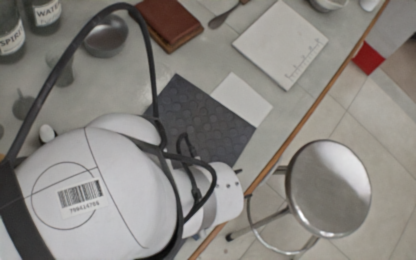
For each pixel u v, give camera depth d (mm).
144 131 325
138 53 768
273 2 884
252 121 752
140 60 763
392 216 1681
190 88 752
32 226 168
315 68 830
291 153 1714
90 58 747
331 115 1829
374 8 954
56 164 182
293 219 1599
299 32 850
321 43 850
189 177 426
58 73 206
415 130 1900
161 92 739
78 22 774
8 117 675
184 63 776
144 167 198
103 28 776
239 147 723
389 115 1900
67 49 213
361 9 940
